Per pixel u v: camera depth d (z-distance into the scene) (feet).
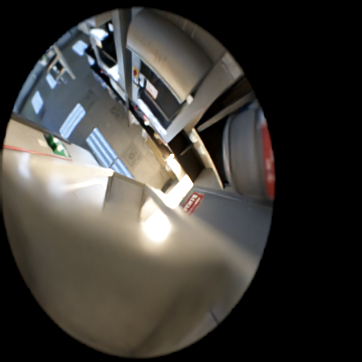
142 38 0.865
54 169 0.523
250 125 0.475
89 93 8.223
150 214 6.943
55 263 0.299
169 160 6.435
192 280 0.191
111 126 8.635
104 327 0.343
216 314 0.463
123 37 1.403
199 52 0.699
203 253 0.191
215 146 2.098
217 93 0.932
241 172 0.651
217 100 2.011
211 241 0.277
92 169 1.163
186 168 5.006
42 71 6.924
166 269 0.182
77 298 0.317
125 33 1.335
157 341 0.282
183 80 0.963
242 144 0.589
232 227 0.943
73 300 0.318
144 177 9.126
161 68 1.053
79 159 5.353
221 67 0.643
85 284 0.311
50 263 0.298
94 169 1.226
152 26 0.709
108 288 0.316
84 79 8.031
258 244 0.500
